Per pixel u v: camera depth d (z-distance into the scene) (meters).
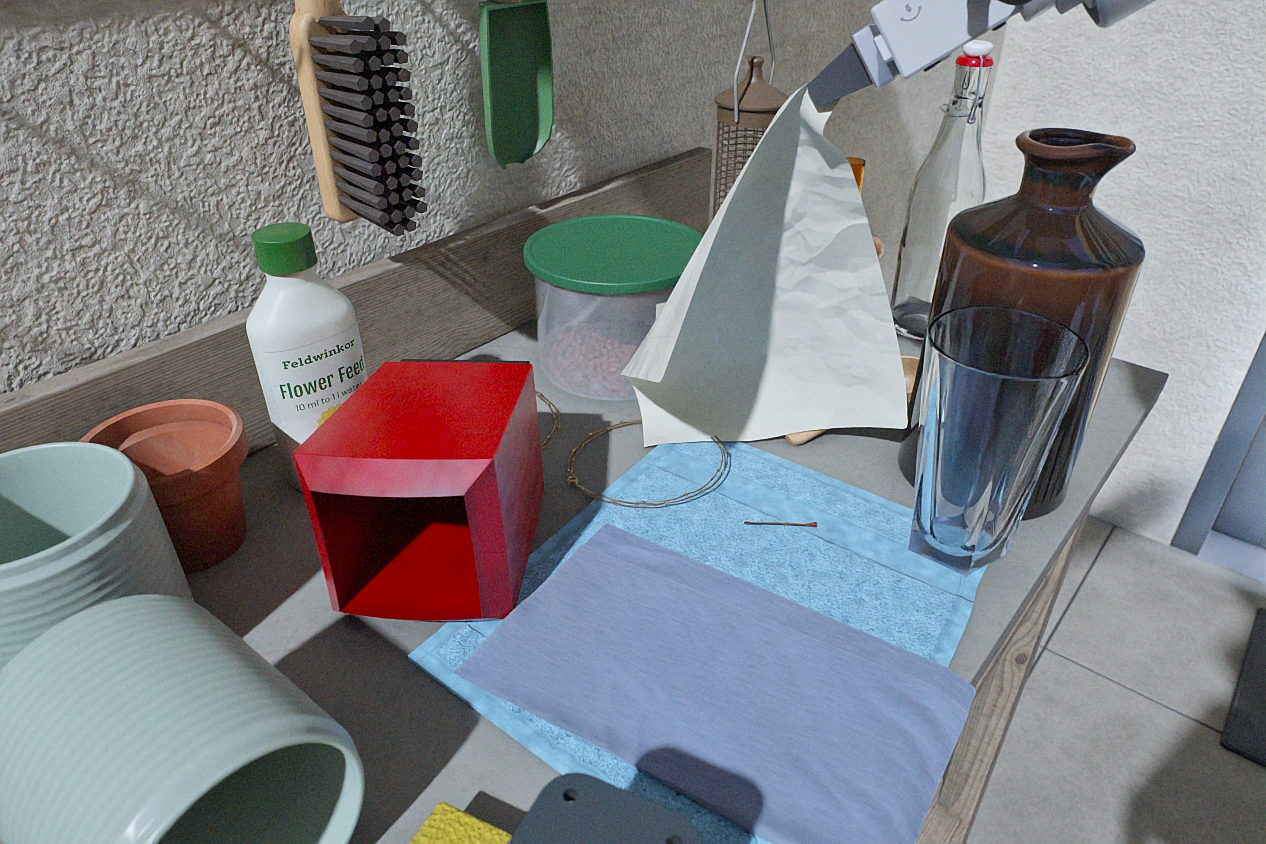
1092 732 1.506
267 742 0.333
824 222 0.583
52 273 0.562
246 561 0.577
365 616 0.536
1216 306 1.664
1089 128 1.676
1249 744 1.479
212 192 0.623
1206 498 1.832
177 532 0.543
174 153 0.593
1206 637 1.690
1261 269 1.591
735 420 0.698
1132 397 0.756
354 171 0.632
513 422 0.521
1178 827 1.358
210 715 0.336
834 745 0.451
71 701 0.342
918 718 0.465
